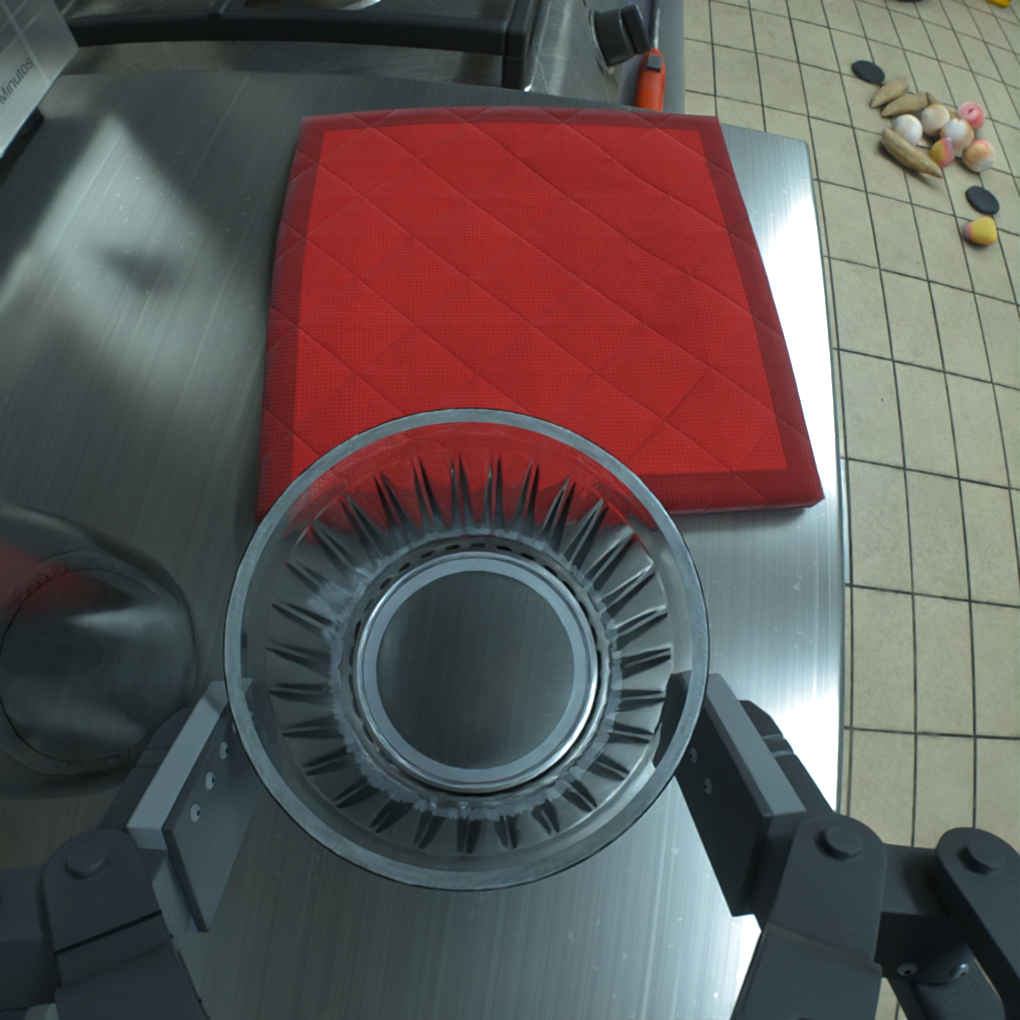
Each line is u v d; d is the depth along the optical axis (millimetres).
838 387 1214
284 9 292
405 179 235
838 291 1297
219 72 269
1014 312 1318
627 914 164
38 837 161
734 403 206
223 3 290
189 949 154
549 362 213
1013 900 61
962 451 1182
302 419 197
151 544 193
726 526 204
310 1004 152
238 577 101
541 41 345
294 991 153
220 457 204
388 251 223
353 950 158
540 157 241
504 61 308
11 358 213
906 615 1065
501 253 228
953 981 69
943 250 1365
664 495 194
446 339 213
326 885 163
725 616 194
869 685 1021
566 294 223
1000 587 1090
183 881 77
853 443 1174
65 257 229
